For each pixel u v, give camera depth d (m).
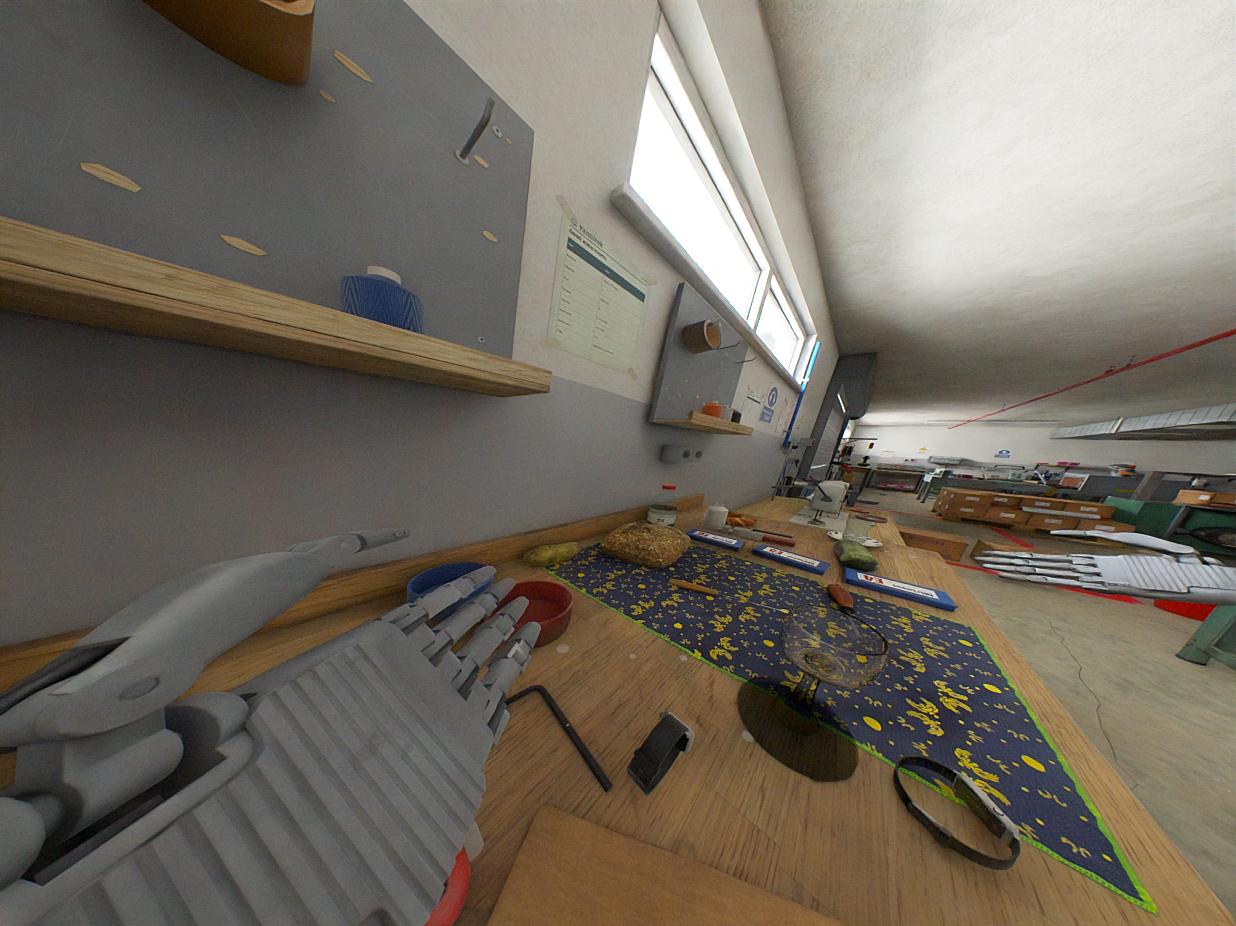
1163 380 2.443
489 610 0.149
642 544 0.474
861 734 0.211
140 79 0.160
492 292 0.321
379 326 0.198
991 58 0.583
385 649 0.088
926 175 0.830
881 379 2.972
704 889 0.127
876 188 0.880
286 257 0.213
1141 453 4.898
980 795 0.165
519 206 0.315
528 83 0.312
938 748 0.204
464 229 0.286
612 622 0.323
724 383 0.836
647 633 0.308
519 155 0.301
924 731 0.216
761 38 0.557
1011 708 0.242
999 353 2.093
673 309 0.583
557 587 0.344
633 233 0.473
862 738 0.208
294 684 0.065
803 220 0.974
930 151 0.765
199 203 0.183
